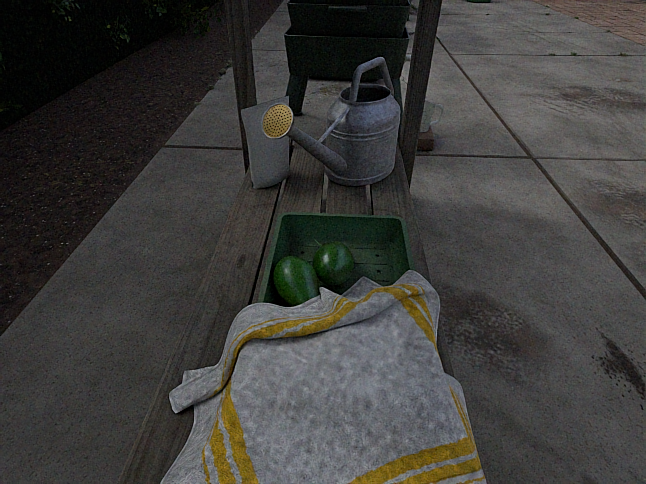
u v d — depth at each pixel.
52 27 1.978
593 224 1.251
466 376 0.823
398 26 1.312
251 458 0.430
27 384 0.802
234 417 0.453
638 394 0.799
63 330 0.906
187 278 1.042
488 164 1.563
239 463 0.420
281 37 3.293
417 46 1.029
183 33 3.162
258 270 0.779
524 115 1.974
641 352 0.877
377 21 1.307
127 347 0.871
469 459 0.470
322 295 0.606
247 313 0.552
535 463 0.693
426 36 1.014
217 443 0.431
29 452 0.701
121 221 1.239
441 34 3.438
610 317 0.954
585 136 1.779
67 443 0.712
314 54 1.373
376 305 0.550
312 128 1.827
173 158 1.576
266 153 0.961
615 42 3.198
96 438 0.719
